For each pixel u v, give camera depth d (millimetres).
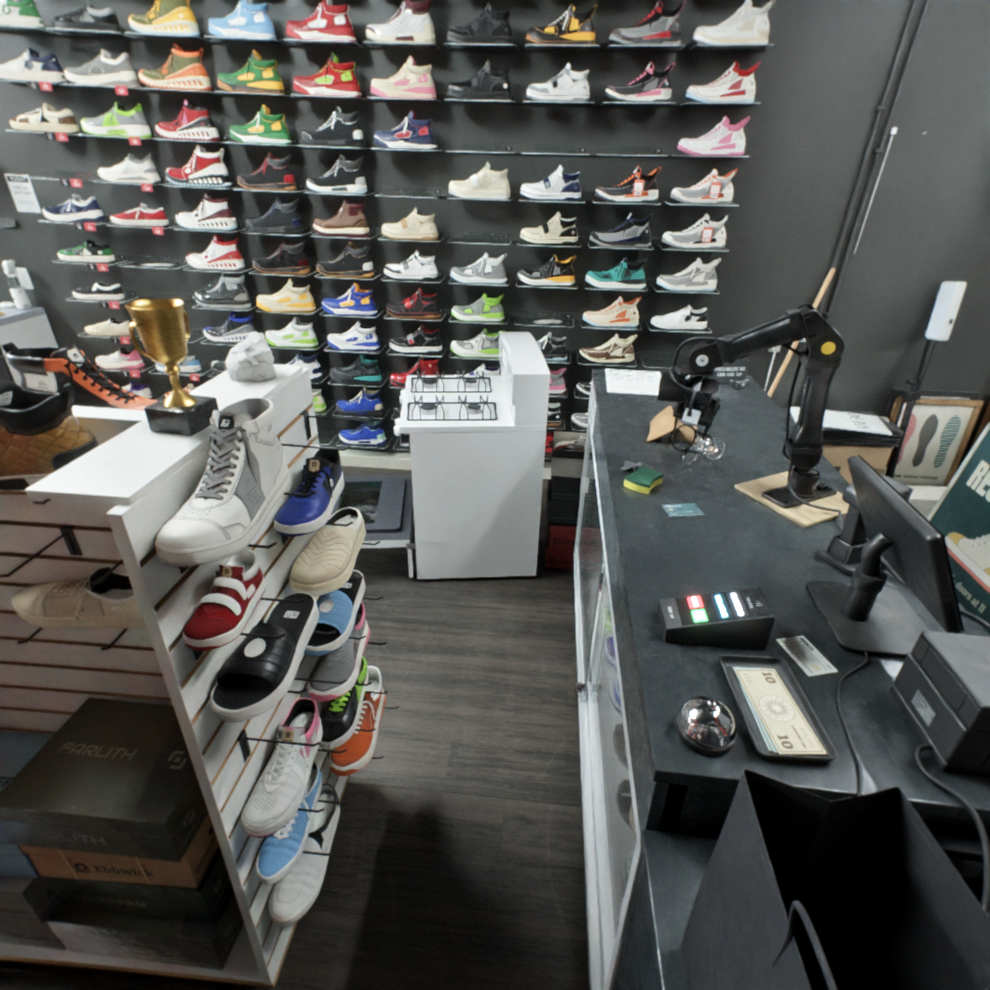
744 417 1969
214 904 1326
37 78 2973
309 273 3417
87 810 1134
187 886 1261
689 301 3291
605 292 3309
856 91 2789
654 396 2133
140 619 1118
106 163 3247
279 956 1376
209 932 1311
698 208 3069
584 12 2740
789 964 470
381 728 2107
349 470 3845
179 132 2999
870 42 2704
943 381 3377
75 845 1190
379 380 3559
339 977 1482
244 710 935
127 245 3445
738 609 1011
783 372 3432
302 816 1246
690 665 983
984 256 3064
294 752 1171
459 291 3382
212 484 838
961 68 2722
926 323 3238
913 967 574
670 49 2721
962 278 3120
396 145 2920
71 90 3100
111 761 1222
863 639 1036
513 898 1640
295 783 1145
